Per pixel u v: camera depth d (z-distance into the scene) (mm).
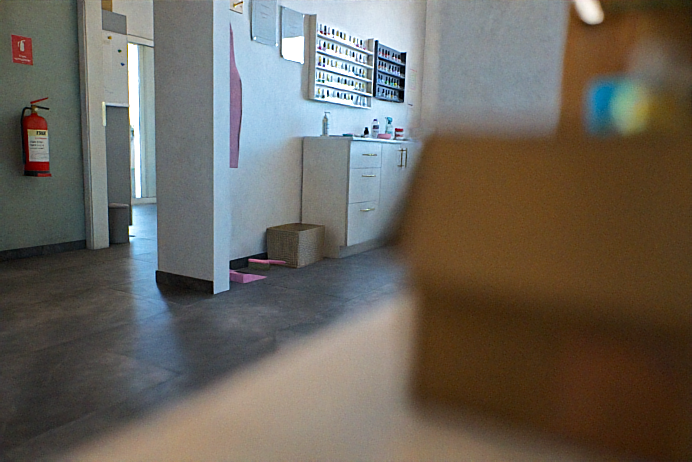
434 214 243
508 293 223
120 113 4504
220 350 2147
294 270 3600
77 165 3962
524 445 246
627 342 222
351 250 4181
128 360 2017
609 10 698
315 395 288
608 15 700
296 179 4057
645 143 208
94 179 4003
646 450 223
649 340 219
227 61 2863
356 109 4721
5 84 3476
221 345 2201
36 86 3647
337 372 319
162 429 249
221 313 2622
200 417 261
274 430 251
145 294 2905
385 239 277
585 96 724
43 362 1972
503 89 2088
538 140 227
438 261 238
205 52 2795
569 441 238
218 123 2854
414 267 243
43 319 2444
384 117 5201
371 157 4163
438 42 5765
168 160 3015
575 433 236
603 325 227
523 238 223
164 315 2561
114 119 4461
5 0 3423
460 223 237
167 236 3088
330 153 3957
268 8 3559
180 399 1723
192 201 2961
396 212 275
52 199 3826
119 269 3455
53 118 3770
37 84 3651
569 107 735
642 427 223
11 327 2326
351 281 3352
